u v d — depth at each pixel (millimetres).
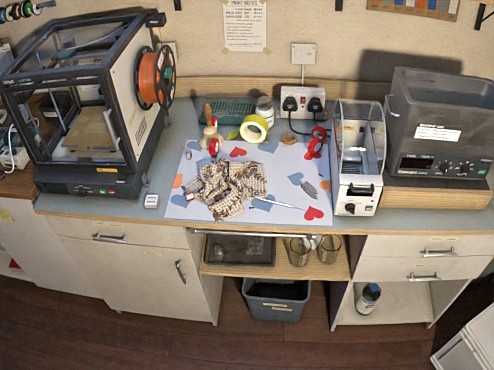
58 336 1703
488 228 1016
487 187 1027
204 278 1466
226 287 1918
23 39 1322
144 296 1558
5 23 1257
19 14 1132
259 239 1424
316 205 1106
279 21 1250
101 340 1705
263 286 1911
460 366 1355
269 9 1219
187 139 1322
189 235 1217
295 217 1080
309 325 1759
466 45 1211
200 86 1455
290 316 1694
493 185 1132
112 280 1481
